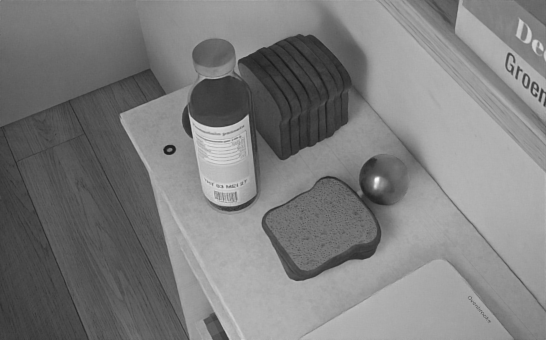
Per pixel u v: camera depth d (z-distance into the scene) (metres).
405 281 0.899
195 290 1.434
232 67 0.847
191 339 1.537
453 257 0.940
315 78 0.990
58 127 2.298
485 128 0.866
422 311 0.874
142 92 2.387
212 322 1.483
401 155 1.045
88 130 2.287
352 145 1.058
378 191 0.955
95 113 2.331
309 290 0.914
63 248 2.021
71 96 2.366
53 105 2.353
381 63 1.032
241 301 0.907
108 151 2.233
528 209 0.850
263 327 0.884
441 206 0.989
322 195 0.973
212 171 0.930
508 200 0.879
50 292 1.937
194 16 1.767
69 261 1.995
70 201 2.119
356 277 0.924
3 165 2.207
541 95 0.384
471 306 0.876
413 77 0.969
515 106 0.397
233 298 0.909
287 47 1.023
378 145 1.057
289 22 1.268
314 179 1.022
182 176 1.030
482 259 0.937
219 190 0.951
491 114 0.416
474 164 0.916
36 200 2.124
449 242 0.954
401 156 1.044
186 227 0.976
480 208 0.941
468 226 0.968
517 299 0.901
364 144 1.059
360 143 1.060
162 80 2.353
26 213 2.096
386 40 0.996
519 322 0.882
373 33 1.021
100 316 1.891
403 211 0.985
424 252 0.945
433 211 0.984
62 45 2.240
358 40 1.068
